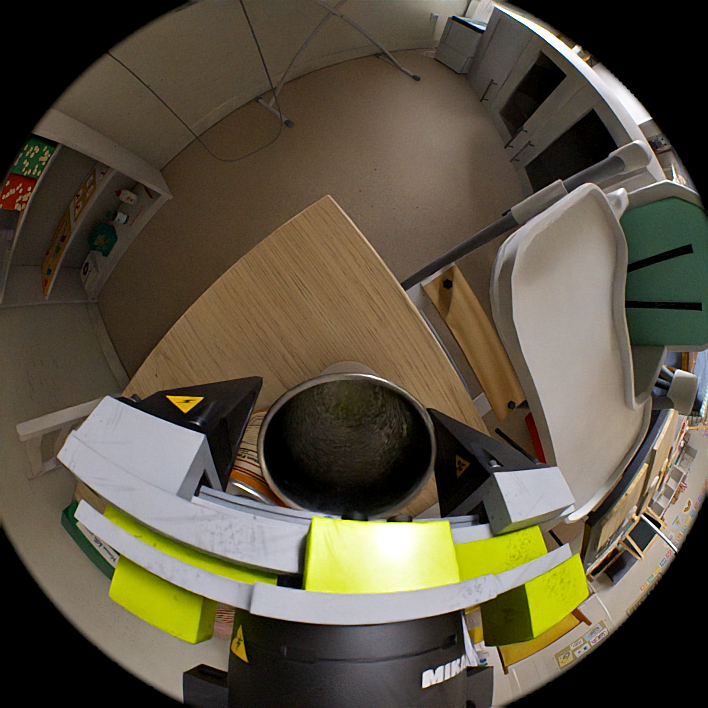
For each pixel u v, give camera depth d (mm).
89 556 234
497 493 61
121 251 853
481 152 794
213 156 808
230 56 379
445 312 583
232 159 820
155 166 757
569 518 220
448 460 97
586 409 205
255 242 887
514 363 198
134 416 53
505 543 50
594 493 231
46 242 422
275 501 108
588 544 302
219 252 892
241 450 131
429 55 644
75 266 752
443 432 108
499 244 869
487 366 602
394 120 781
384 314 197
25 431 135
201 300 196
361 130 797
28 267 363
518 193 821
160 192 748
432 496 223
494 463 75
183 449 52
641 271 206
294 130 797
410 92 738
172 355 204
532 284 186
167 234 874
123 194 650
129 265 894
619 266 168
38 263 436
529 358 179
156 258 892
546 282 185
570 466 218
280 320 198
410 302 195
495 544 50
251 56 439
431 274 645
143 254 887
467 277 897
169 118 544
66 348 629
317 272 192
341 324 198
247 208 863
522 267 184
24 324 360
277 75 647
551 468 70
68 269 701
